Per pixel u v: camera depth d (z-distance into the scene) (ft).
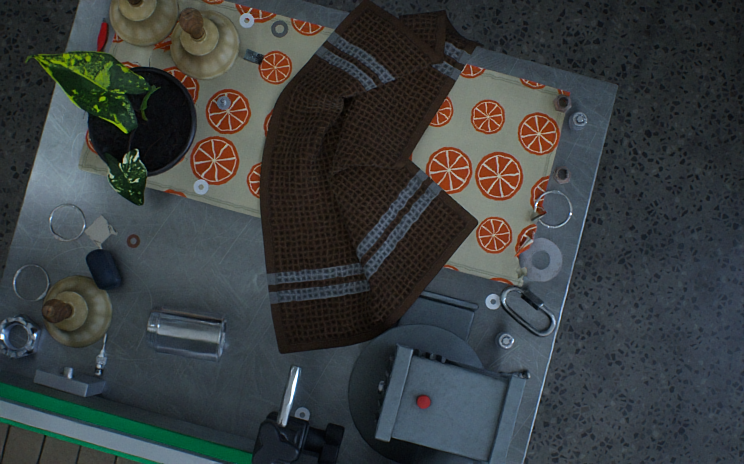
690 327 7.464
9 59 7.561
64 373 5.021
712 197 7.516
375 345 5.094
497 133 5.354
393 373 4.632
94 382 5.082
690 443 7.418
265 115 5.356
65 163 5.343
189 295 5.307
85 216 5.328
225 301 5.306
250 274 5.314
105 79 4.718
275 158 5.332
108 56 4.696
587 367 7.447
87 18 5.385
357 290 5.300
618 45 7.576
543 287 5.313
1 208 7.500
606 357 7.451
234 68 5.368
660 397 7.436
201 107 5.358
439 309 5.267
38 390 4.772
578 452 7.413
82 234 5.323
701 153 7.534
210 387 5.282
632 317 7.467
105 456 4.602
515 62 5.377
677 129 7.543
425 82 5.355
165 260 5.317
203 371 5.286
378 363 5.084
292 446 4.232
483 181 5.340
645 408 7.431
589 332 7.460
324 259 5.309
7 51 7.564
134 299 5.305
